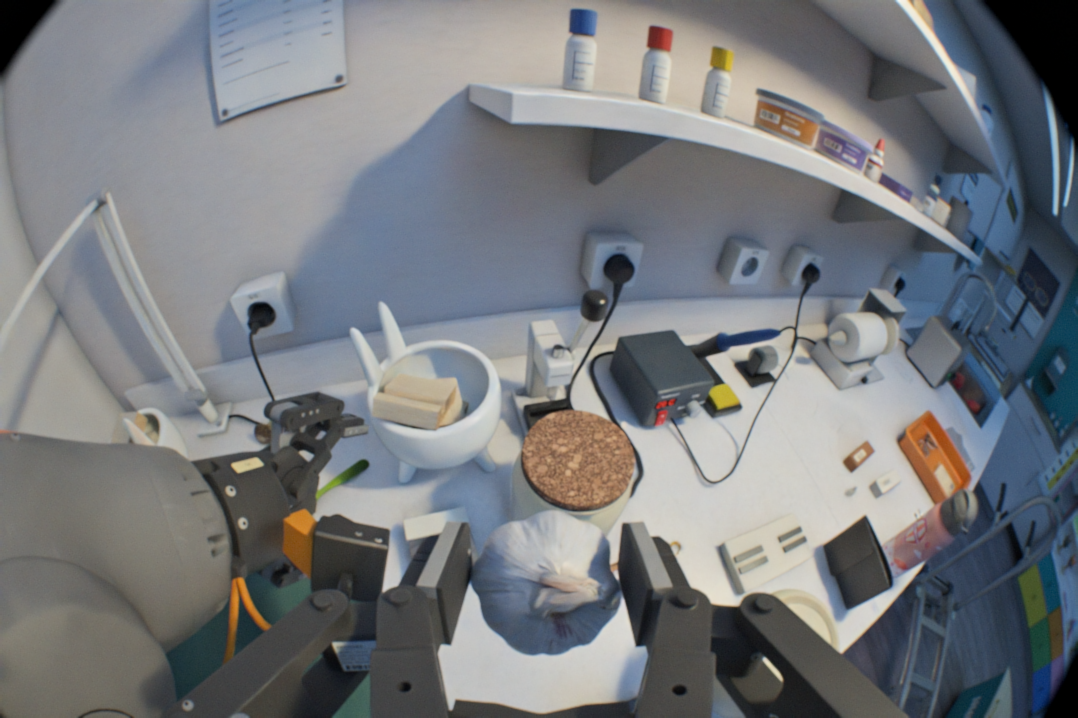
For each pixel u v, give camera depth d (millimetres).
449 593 93
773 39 272
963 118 178
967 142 250
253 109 254
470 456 395
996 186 429
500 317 548
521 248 484
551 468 327
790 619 61
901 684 577
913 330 836
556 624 99
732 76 326
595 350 630
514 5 246
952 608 674
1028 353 865
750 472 477
